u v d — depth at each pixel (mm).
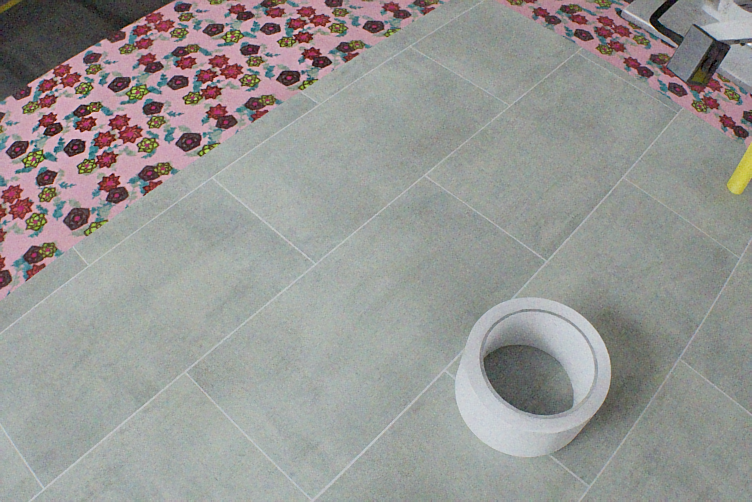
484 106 641
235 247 535
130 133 615
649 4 757
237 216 554
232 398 458
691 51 445
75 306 498
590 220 559
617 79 676
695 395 462
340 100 641
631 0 780
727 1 725
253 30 713
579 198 574
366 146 604
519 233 549
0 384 456
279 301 506
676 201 575
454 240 543
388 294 512
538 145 611
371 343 486
